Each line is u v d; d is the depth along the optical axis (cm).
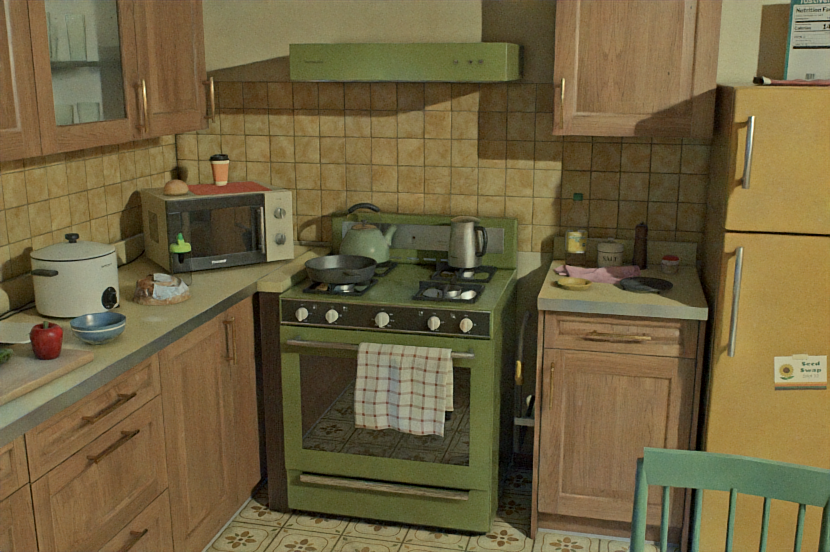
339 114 354.4
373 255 334.2
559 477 306.3
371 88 348.9
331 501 321.1
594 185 337.6
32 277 283.8
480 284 304.9
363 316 300.4
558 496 308.0
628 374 292.0
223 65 360.9
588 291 297.3
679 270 327.5
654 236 336.8
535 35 329.6
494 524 324.6
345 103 352.7
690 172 328.3
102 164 322.8
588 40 294.3
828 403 268.4
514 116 338.5
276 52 354.4
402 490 309.4
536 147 339.3
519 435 314.0
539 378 299.5
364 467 313.5
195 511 283.9
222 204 320.7
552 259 348.0
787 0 307.1
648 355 289.4
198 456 283.9
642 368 290.4
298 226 369.8
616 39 292.1
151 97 290.8
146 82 287.0
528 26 329.4
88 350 236.0
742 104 254.3
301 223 369.2
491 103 339.4
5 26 221.7
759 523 282.3
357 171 358.3
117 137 272.4
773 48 311.7
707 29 284.8
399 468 310.3
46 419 199.7
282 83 356.9
